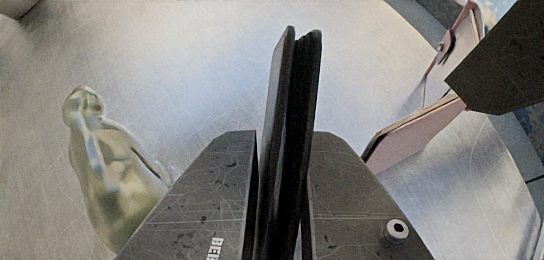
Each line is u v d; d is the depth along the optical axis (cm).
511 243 16.4
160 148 22.5
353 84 19.8
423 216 18.2
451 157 17.9
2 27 33.6
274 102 7.6
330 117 20.0
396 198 18.7
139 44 24.3
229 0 22.7
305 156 7.8
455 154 17.9
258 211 10.1
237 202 7.6
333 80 20.2
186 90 22.5
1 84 29.8
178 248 6.9
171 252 6.8
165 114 22.7
